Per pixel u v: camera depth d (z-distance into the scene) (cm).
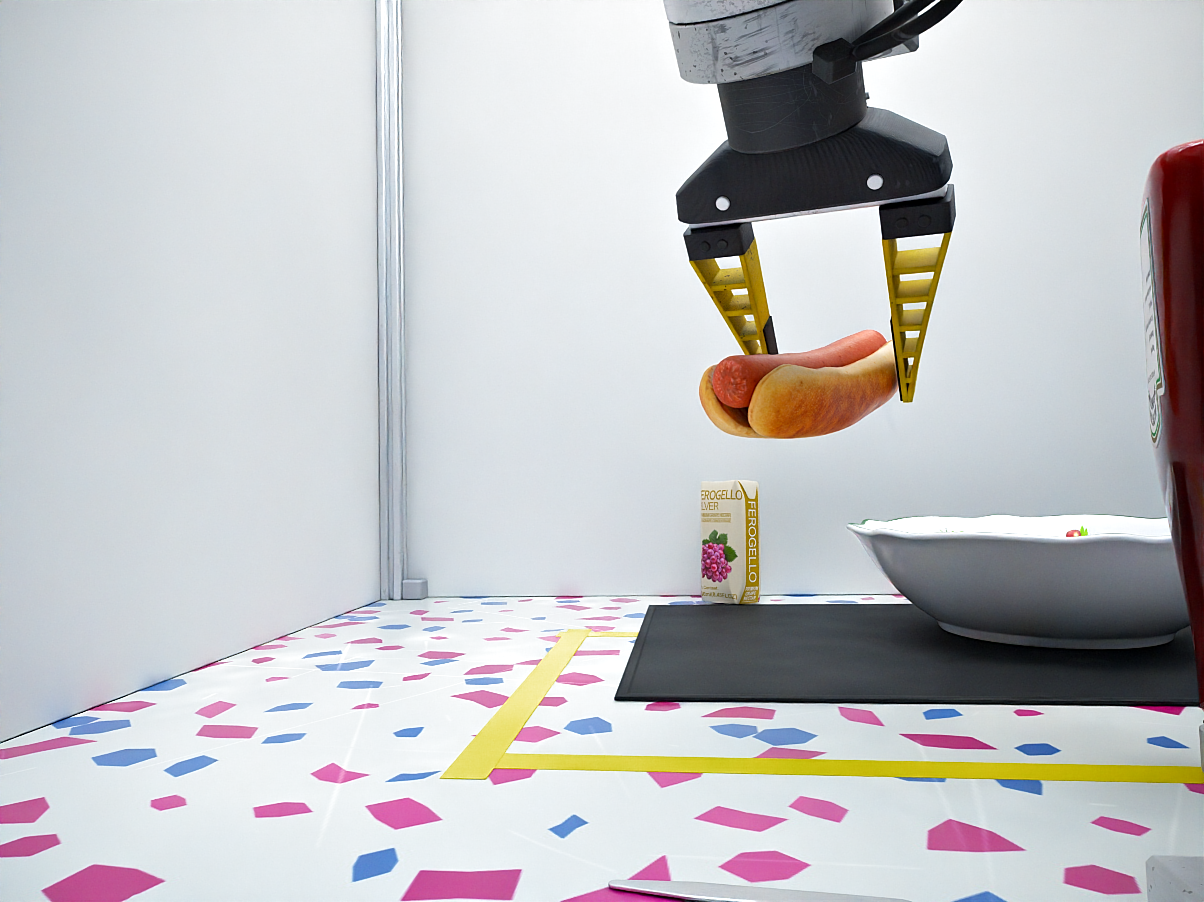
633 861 23.0
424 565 79.5
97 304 41.8
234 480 53.8
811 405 32.5
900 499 74.7
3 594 35.7
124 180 44.1
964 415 74.4
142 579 44.6
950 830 24.6
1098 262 73.7
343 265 71.7
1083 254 73.9
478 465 79.4
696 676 43.8
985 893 20.8
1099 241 73.8
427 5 82.3
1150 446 72.5
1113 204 73.8
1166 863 18.6
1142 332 73.0
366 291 76.6
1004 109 75.3
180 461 48.2
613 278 78.7
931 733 33.9
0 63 36.3
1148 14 74.3
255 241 57.2
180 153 49.0
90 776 30.9
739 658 48.0
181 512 48.2
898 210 31.9
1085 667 44.0
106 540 42.0
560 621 63.7
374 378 78.0
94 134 41.9
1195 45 73.7
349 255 73.0
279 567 59.3
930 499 74.4
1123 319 73.3
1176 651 47.4
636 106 79.3
